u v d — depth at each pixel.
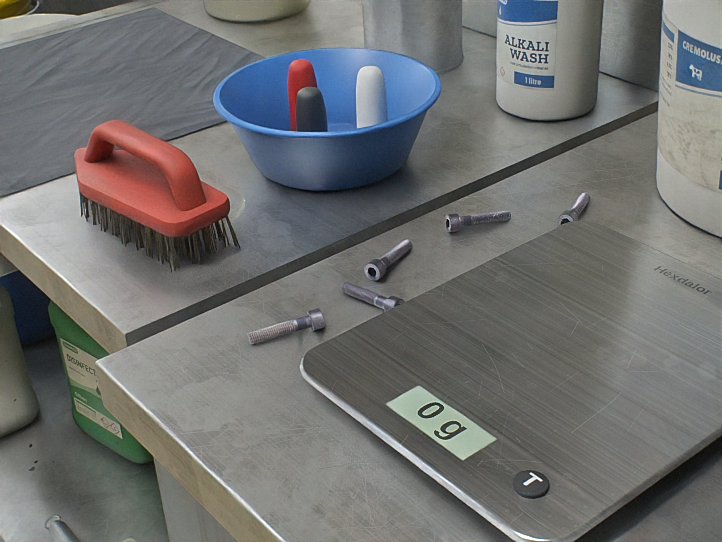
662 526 0.523
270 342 0.669
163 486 0.726
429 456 0.547
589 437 0.553
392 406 0.581
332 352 0.626
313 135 0.819
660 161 0.792
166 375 0.645
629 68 1.035
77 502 1.568
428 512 0.538
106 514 1.544
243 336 0.676
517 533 0.500
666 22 0.735
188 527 0.717
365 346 0.630
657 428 0.556
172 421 0.608
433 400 0.584
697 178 0.742
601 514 0.507
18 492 1.592
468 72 1.085
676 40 0.721
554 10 0.917
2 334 1.620
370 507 0.543
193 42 1.195
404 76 0.947
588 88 0.967
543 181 0.834
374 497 0.549
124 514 1.542
